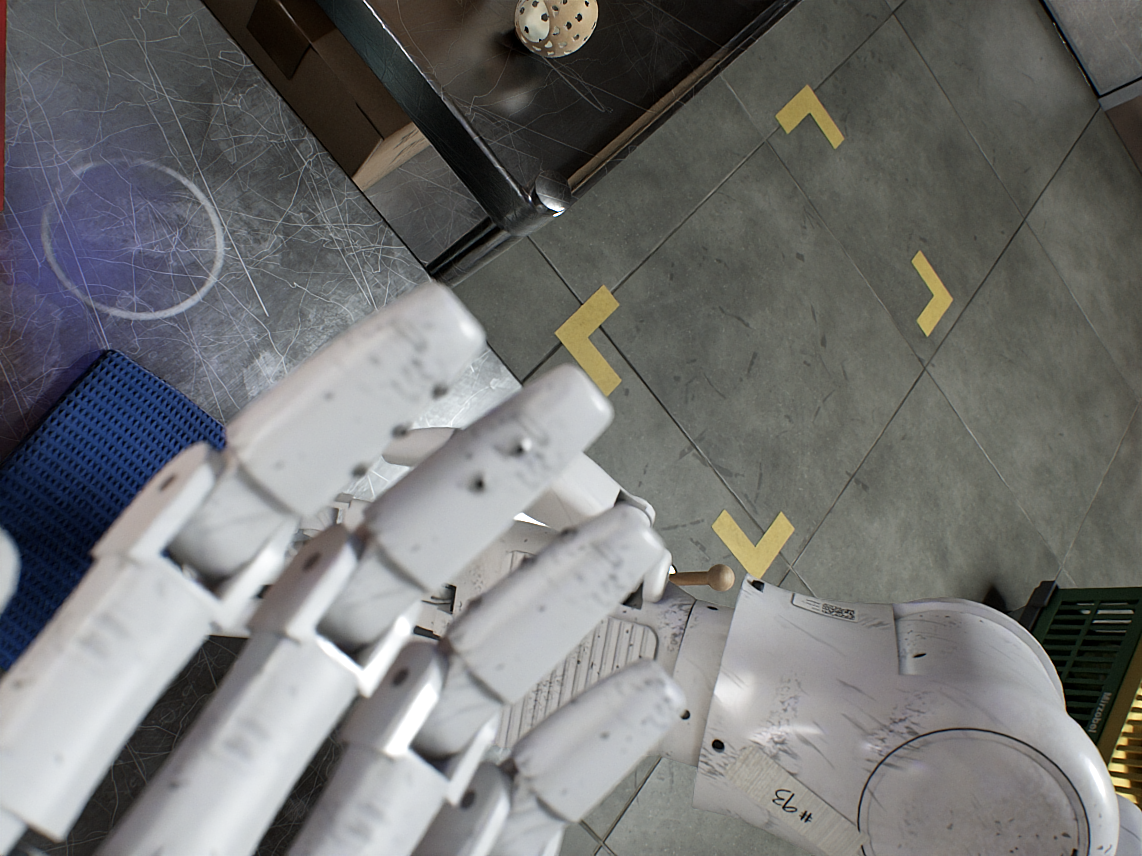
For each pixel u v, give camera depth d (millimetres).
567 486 285
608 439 1591
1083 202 2485
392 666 129
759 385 1785
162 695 401
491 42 577
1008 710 252
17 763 88
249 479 105
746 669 283
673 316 1705
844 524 1843
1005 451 2142
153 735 397
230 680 110
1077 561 2219
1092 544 2261
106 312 414
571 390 117
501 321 1521
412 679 124
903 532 1925
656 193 1730
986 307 2190
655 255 1706
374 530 116
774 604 306
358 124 705
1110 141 2612
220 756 103
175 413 410
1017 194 2330
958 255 2166
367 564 116
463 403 496
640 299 1672
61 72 419
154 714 398
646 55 640
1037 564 2138
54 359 400
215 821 101
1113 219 2552
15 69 409
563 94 599
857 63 2089
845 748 265
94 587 98
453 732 125
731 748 279
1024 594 2097
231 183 451
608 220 1664
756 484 1743
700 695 296
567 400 117
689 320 1722
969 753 253
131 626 97
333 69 679
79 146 418
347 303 472
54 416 387
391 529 115
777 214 1883
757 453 1756
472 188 566
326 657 112
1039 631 1855
